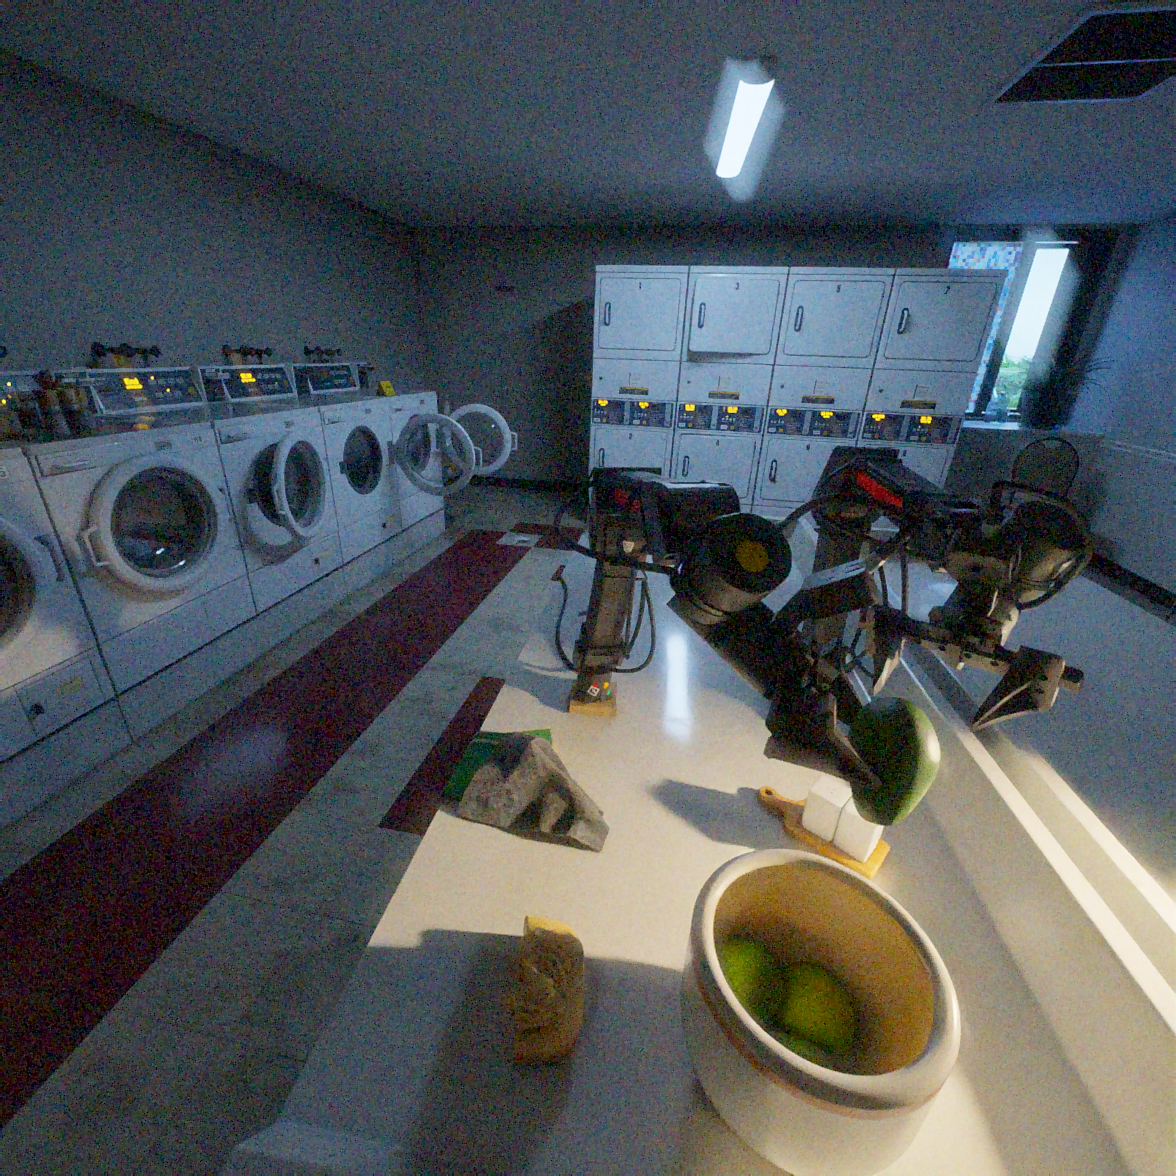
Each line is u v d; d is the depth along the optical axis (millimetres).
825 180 3454
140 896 1515
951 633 485
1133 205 3750
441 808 754
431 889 642
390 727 2216
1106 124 2518
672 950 585
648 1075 483
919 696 920
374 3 1813
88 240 2571
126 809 1790
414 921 605
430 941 586
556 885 652
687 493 457
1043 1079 490
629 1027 517
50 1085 1129
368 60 2181
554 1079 479
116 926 1436
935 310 3749
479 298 5371
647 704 992
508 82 2322
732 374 4157
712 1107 464
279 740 2122
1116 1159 442
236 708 2296
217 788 1887
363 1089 468
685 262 4910
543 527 4754
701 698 1015
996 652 474
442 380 5759
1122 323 4263
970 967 579
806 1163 375
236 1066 1169
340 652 2736
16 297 2329
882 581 804
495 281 5282
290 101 2583
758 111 2345
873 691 479
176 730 2156
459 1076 478
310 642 2817
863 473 697
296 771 1973
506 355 5531
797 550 1728
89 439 1808
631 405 4396
